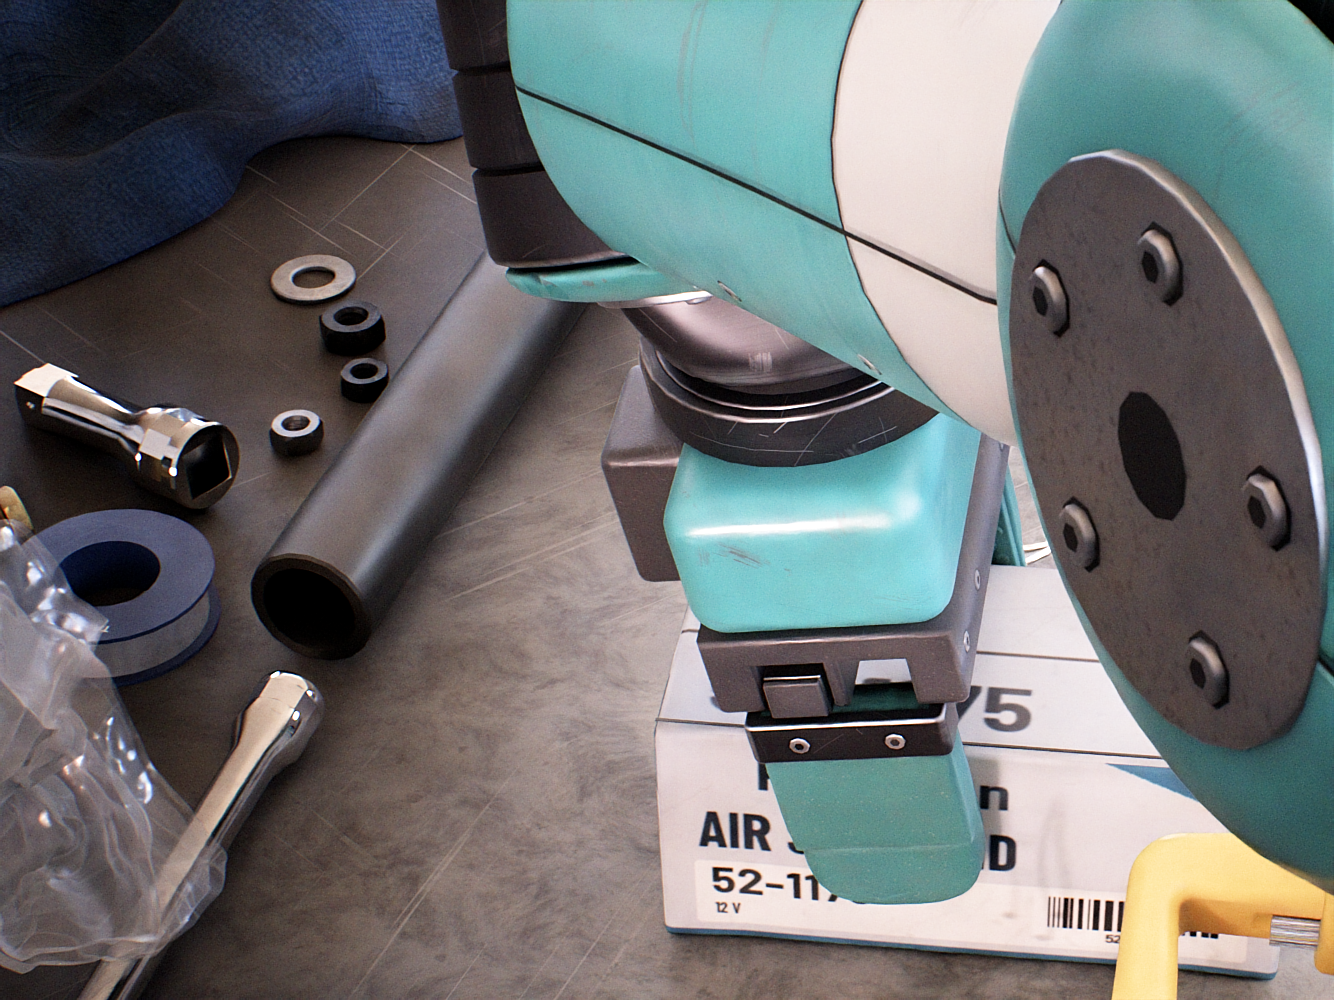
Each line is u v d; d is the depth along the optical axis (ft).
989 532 2.120
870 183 1.135
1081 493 0.951
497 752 2.413
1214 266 0.840
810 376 1.936
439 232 3.048
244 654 2.494
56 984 2.173
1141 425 0.903
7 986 2.167
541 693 2.475
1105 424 0.924
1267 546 0.854
